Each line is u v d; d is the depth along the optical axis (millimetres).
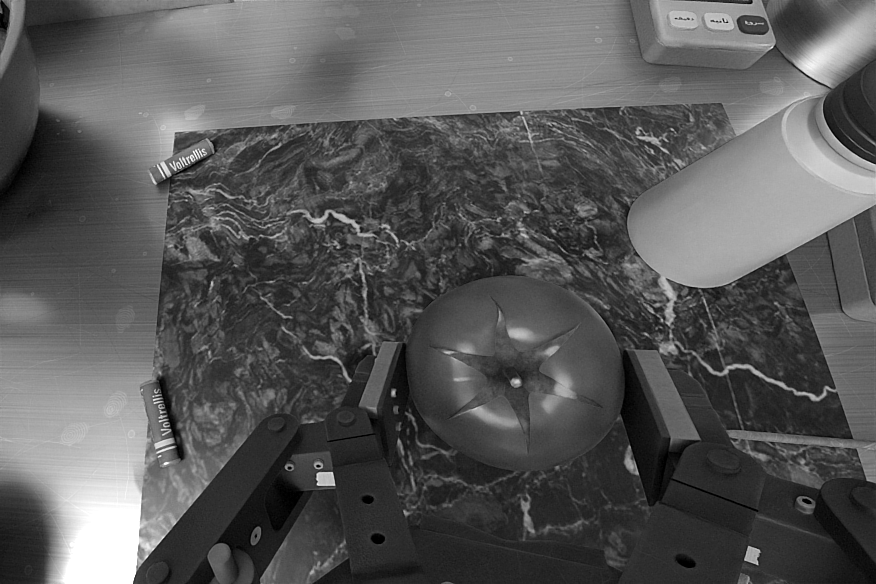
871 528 63
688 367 206
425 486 205
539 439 113
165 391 236
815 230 164
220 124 293
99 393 242
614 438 200
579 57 275
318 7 318
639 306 218
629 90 262
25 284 272
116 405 239
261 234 260
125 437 232
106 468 228
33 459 234
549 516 193
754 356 203
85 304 262
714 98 253
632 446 112
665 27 252
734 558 62
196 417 229
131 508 220
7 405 247
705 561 63
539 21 289
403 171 262
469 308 125
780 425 192
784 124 157
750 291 213
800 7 241
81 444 234
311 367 230
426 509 201
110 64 326
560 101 266
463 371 122
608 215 236
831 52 233
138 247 270
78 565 214
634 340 213
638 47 272
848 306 202
